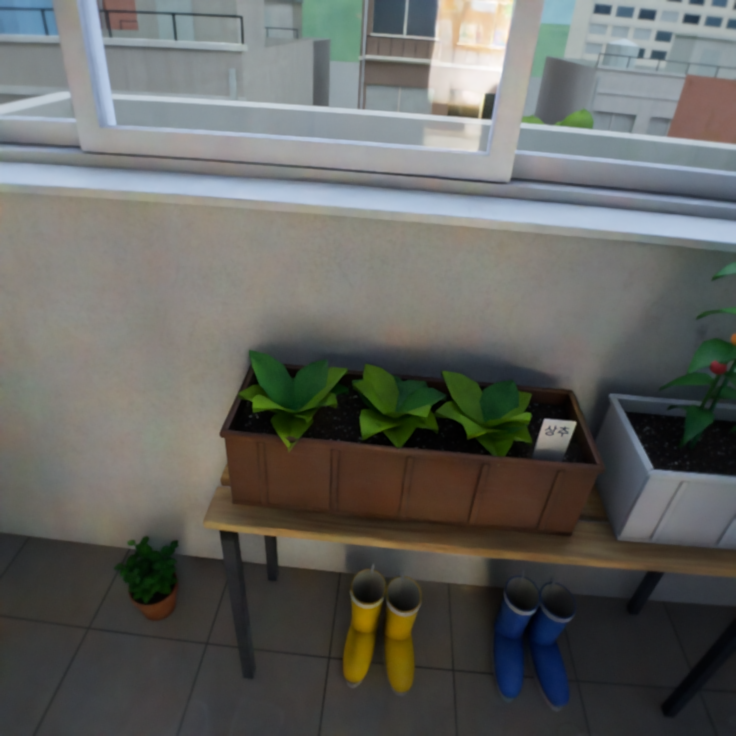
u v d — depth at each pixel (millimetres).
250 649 1131
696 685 1080
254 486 897
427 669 1237
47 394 1169
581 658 1277
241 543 1410
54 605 1306
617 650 1298
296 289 979
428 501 886
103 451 1256
